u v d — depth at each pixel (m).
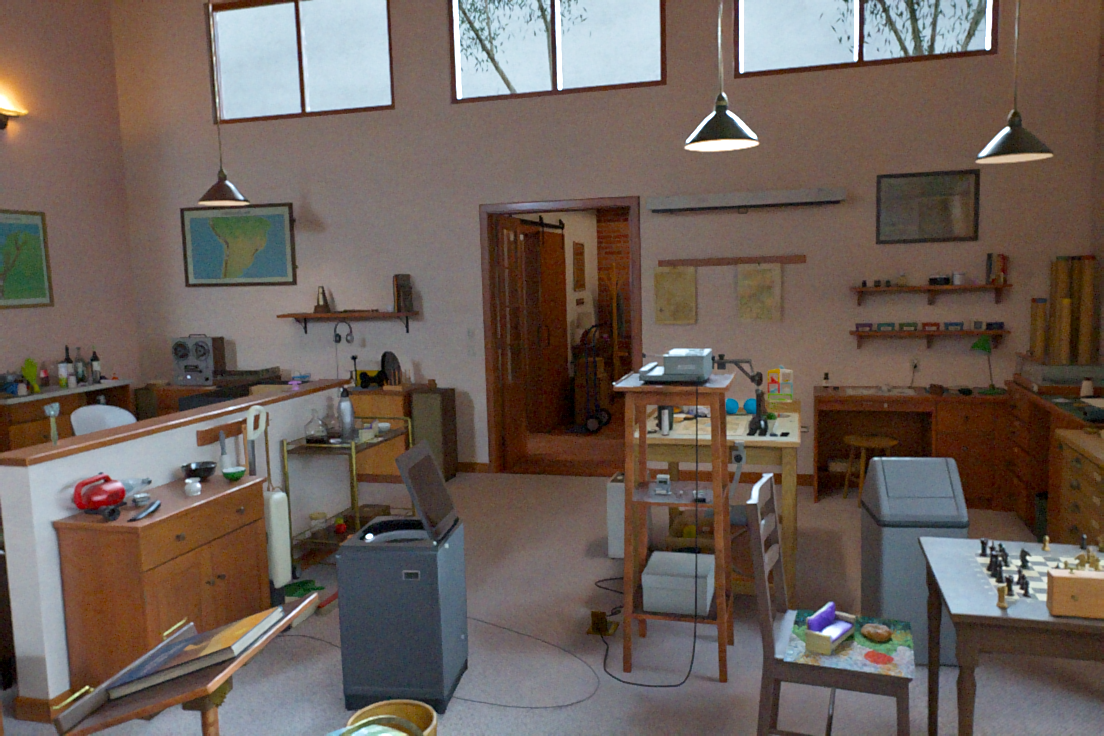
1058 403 4.663
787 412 4.617
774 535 3.026
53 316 7.272
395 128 7.225
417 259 7.304
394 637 3.279
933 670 2.993
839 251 6.360
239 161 7.673
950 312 6.199
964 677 2.394
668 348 6.794
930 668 2.999
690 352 3.522
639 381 3.582
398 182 7.273
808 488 6.524
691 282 6.651
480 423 7.314
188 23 7.657
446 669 3.311
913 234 6.203
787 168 6.396
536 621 4.160
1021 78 5.912
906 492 3.576
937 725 3.019
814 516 5.785
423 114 7.142
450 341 7.305
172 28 7.707
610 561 4.995
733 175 6.508
